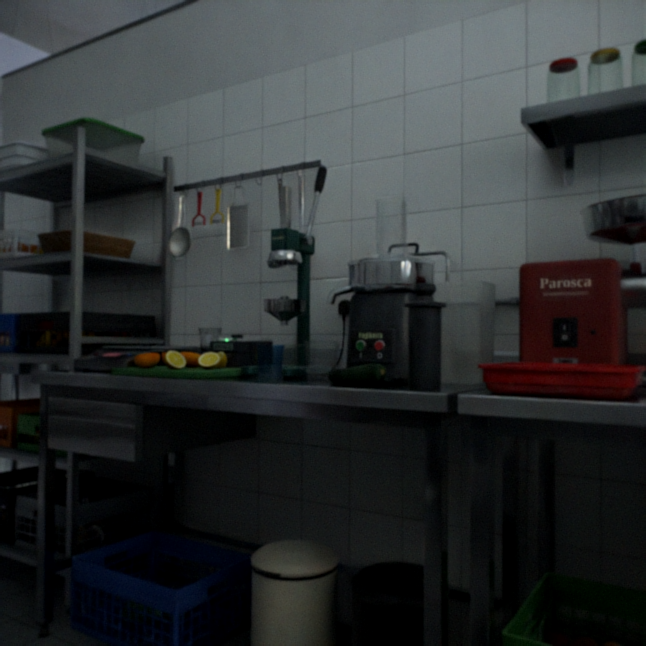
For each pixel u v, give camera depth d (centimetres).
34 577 250.5
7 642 196.5
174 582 229.0
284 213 182.6
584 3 174.4
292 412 148.2
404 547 199.8
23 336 240.9
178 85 261.3
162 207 258.4
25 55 403.2
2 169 254.8
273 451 229.2
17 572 255.8
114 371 183.0
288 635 162.2
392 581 151.0
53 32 596.9
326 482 216.4
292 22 229.7
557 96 177.7
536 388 119.7
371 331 161.4
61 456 227.3
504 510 176.5
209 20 252.5
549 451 170.3
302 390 144.0
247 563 206.6
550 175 178.1
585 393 115.1
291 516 224.1
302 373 174.3
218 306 245.8
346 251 214.5
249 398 152.7
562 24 177.4
